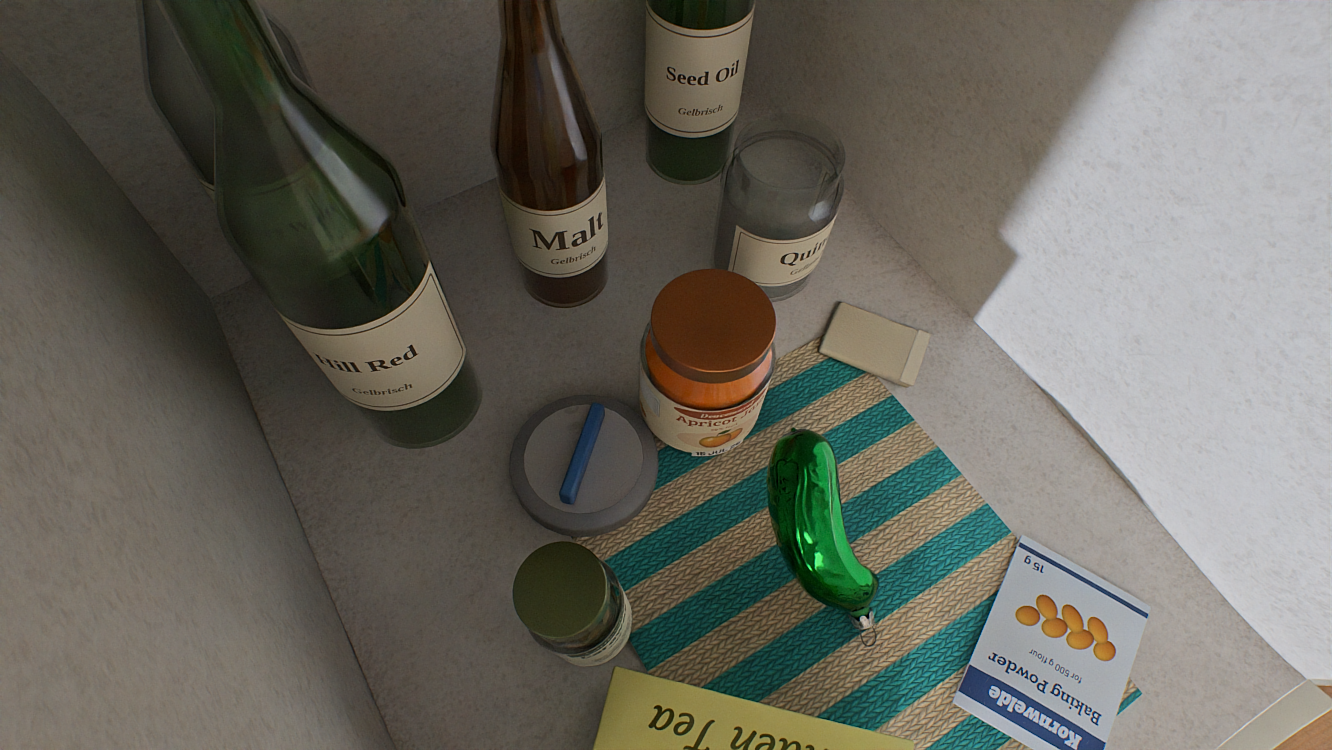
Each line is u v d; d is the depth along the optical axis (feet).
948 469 1.437
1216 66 0.939
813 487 1.225
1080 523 1.395
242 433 1.324
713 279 1.242
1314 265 0.949
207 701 0.686
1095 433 1.449
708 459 1.443
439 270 1.663
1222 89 0.945
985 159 1.374
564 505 1.338
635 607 1.312
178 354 1.184
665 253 1.689
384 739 1.184
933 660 1.273
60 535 0.584
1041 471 1.444
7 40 1.048
